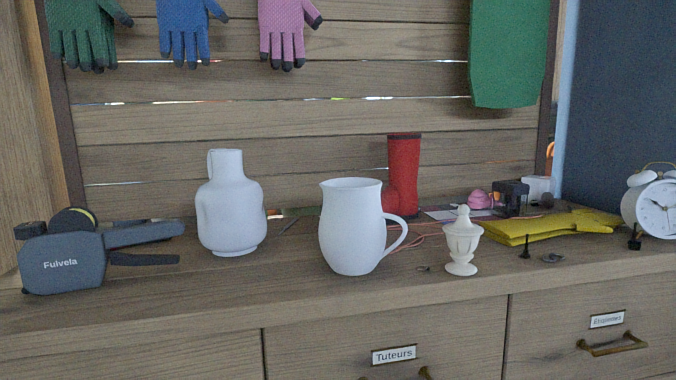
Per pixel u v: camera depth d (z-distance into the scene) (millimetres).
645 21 844
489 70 899
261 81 917
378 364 620
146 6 834
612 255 668
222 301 541
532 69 921
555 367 705
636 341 704
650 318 731
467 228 591
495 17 874
